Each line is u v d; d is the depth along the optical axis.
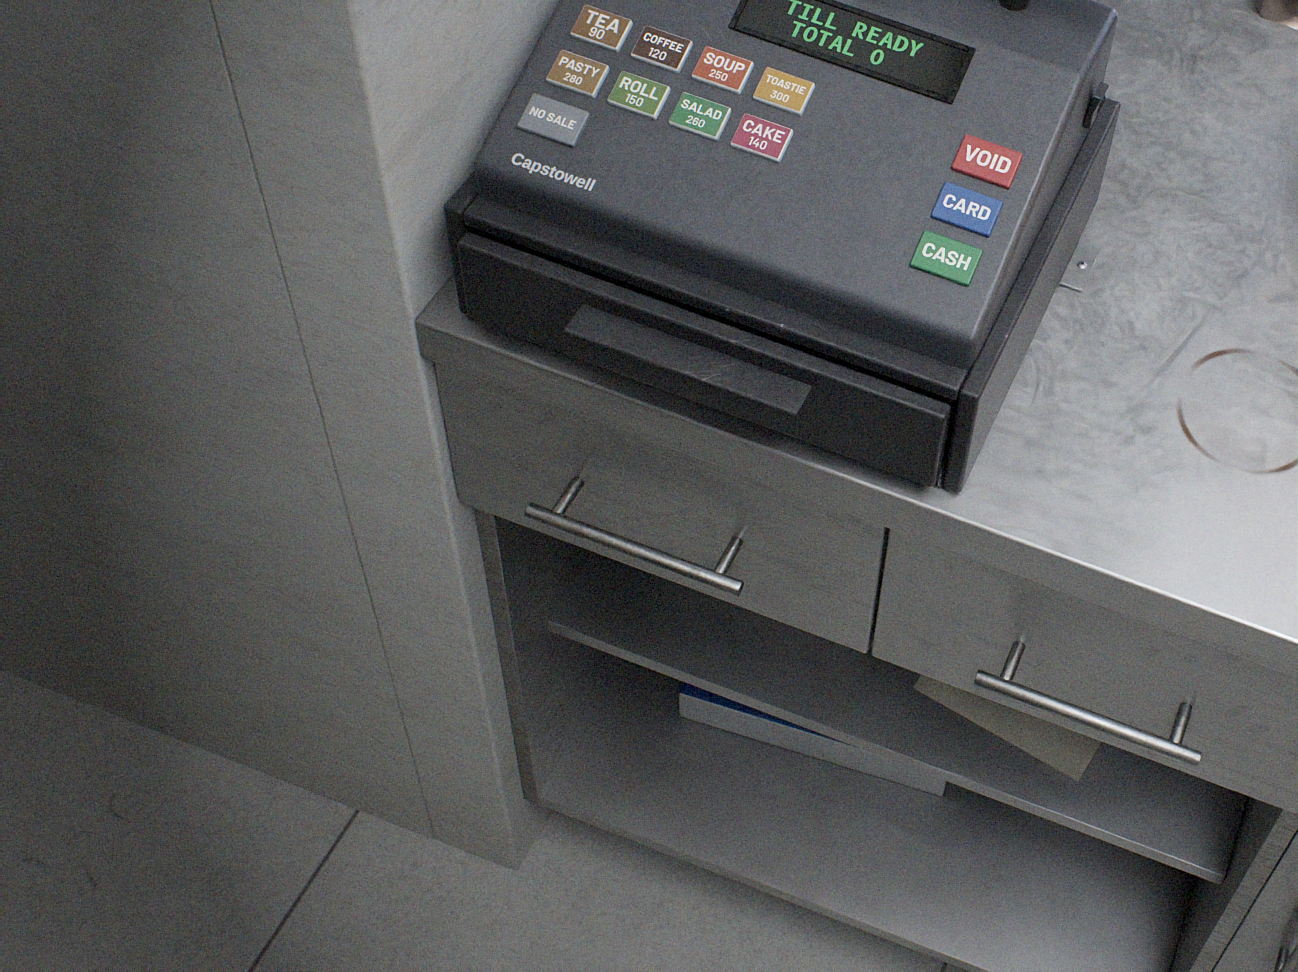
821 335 1.073
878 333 1.074
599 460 1.232
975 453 1.139
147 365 1.317
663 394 1.156
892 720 1.586
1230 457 1.201
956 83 1.106
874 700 1.596
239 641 1.636
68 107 1.112
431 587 1.433
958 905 1.753
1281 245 1.349
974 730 1.593
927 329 1.058
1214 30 1.514
